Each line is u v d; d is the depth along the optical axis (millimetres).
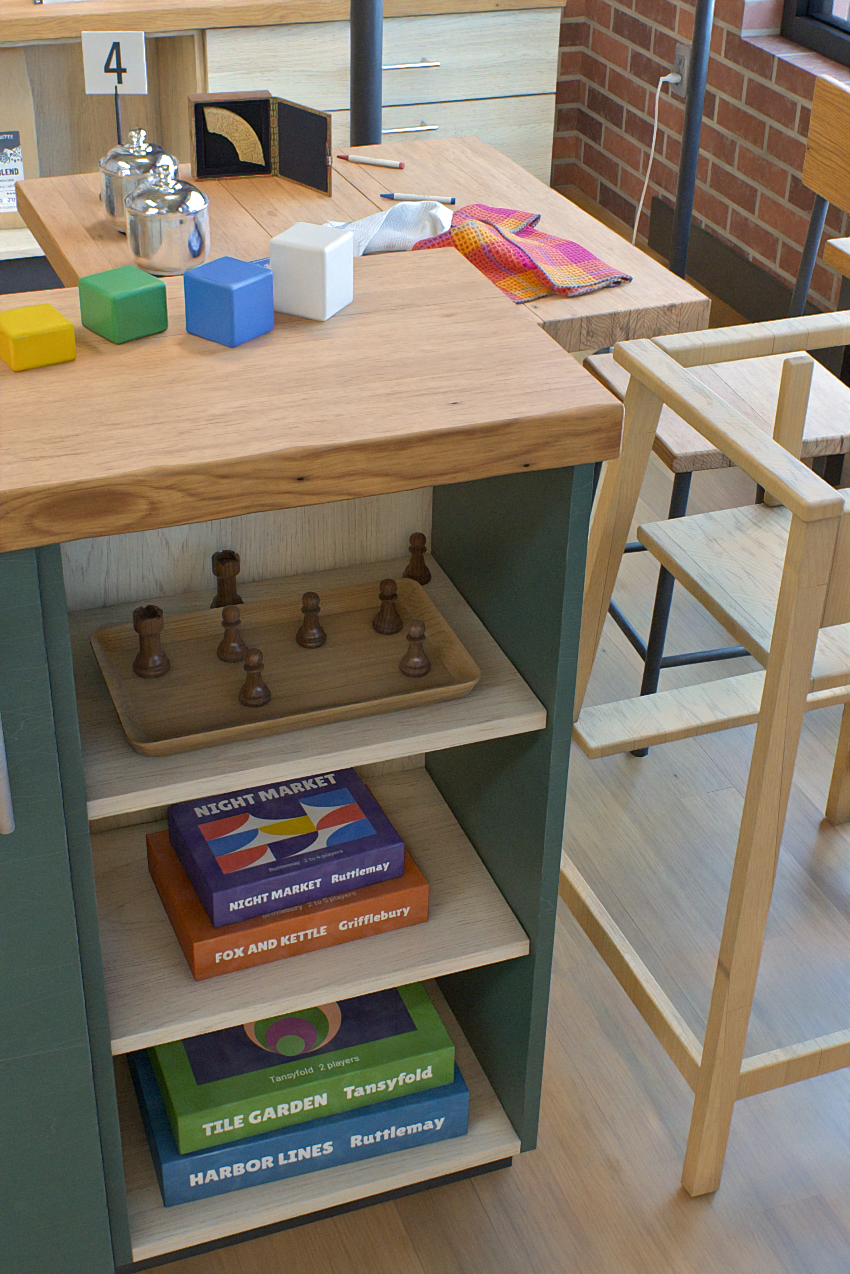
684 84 3749
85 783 1339
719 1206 1756
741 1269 1693
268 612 1528
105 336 1314
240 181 2144
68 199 2072
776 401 2315
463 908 1605
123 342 1311
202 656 1480
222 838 1549
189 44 3627
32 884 1301
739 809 2306
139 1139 1687
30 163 3717
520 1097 1676
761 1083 1743
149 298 1310
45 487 1118
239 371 1275
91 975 1394
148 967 1529
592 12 4217
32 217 2050
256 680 1412
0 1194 1456
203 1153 1599
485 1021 1740
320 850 1538
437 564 1635
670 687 2547
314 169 2100
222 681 1449
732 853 2229
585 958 2058
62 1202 1487
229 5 3531
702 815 2294
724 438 1551
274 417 1211
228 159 2149
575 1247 1710
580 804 2307
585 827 2267
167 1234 1594
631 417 1723
